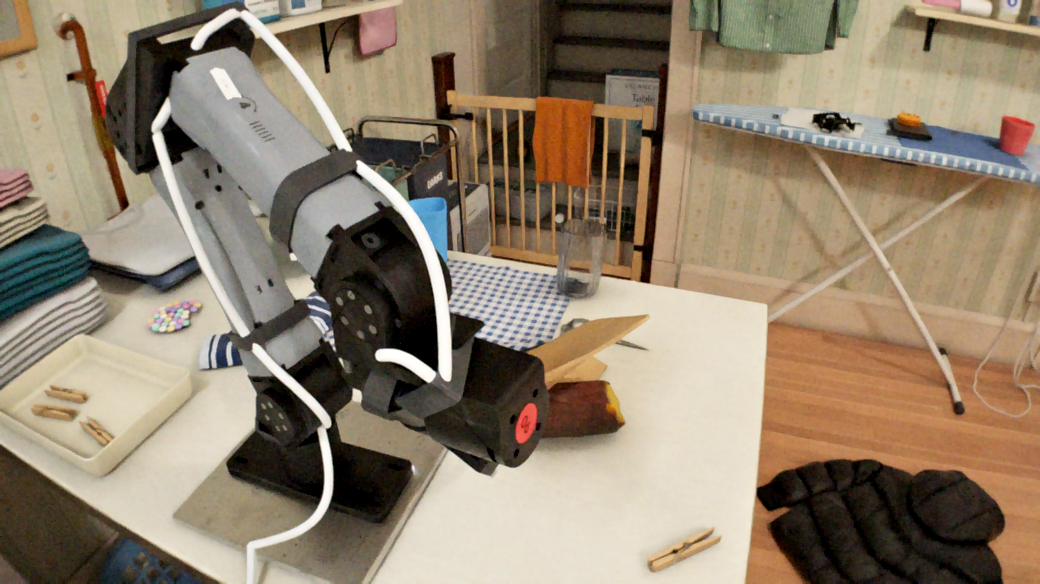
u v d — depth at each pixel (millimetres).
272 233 391
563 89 3677
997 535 1349
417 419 419
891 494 1505
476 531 541
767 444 1776
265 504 555
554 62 3750
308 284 940
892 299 2114
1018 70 1588
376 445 625
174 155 426
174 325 833
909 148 1530
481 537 535
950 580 1237
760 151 2068
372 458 595
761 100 1982
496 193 2748
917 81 1745
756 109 1847
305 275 966
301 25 1329
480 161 2916
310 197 367
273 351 479
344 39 1848
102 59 1103
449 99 2440
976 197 1828
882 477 1556
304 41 1679
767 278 2275
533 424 393
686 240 2341
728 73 1982
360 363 386
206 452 627
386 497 552
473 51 2687
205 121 382
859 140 1580
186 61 374
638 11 3508
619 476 593
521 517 554
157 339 816
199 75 374
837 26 1572
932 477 1476
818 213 2089
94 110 1066
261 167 371
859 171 1961
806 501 1543
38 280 741
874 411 1864
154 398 700
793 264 2217
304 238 373
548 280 930
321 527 533
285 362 483
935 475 1482
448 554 520
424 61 2332
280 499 561
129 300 912
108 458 587
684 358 755
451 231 1960
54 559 1135
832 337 2233
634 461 610
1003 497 1492
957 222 1895
